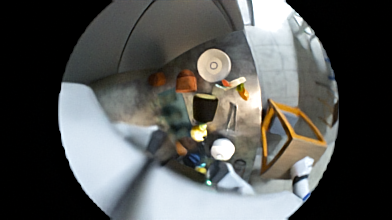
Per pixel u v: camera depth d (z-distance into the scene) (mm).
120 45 138
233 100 288
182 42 298
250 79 230
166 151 595
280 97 731
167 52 355
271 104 678
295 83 539
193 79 293
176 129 537
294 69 484
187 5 91
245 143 319
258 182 668
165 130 610
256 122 266
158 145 62
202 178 377
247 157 336
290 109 590
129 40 144
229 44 215
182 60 331
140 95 460
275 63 623
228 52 230
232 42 207
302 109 550
